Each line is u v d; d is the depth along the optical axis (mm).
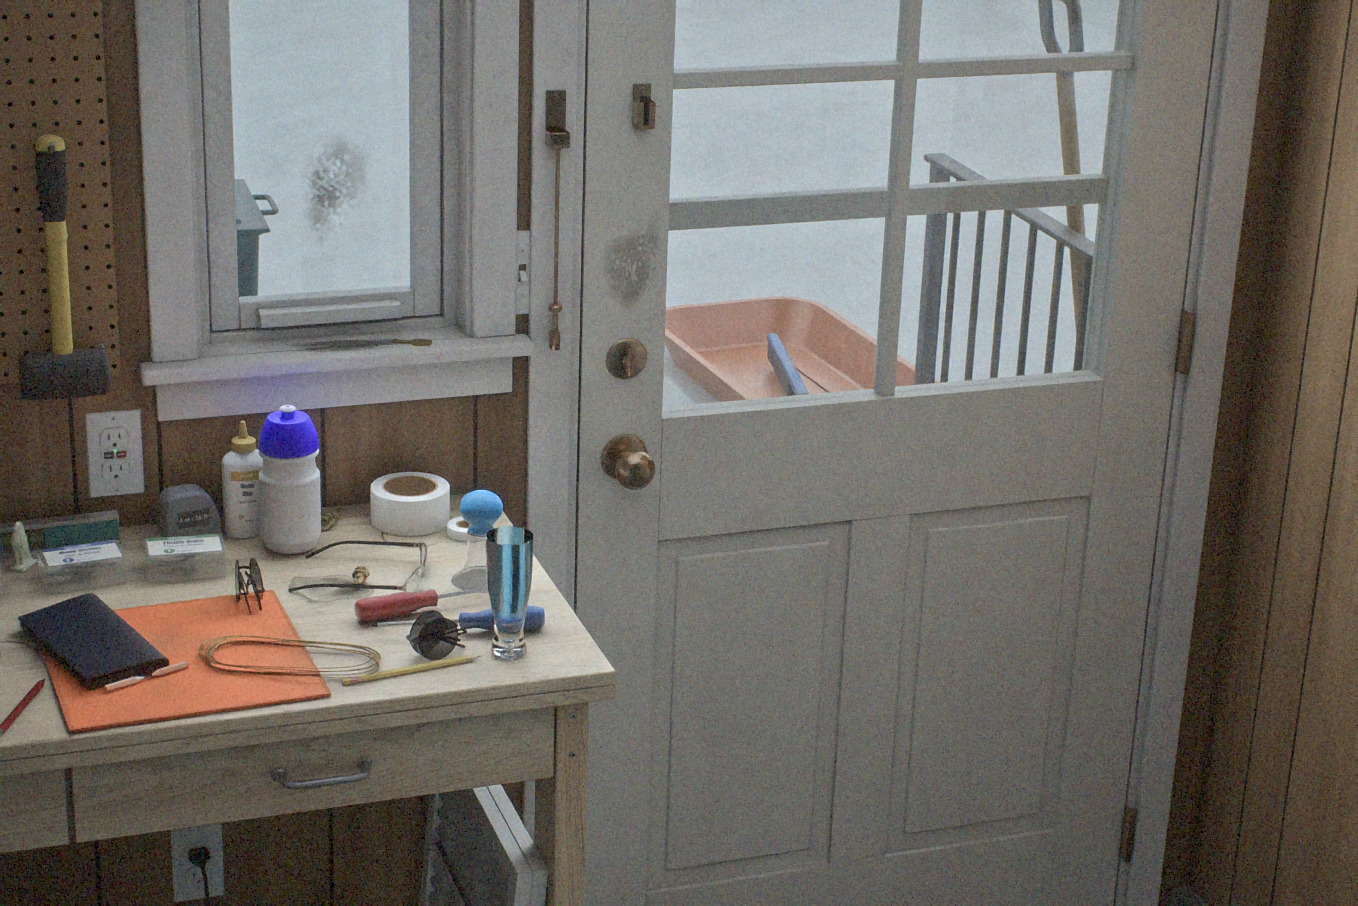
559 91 3061
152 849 3265
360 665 2753
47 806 2623
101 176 2900
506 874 2924
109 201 2914
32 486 3030
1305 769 3553
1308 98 3393
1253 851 3709
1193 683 3759
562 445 3242
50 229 2856
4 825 2614
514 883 2893
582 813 2854
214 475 3105
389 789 2756
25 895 3227
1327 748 3494
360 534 3094
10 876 3210
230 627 2820
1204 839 3844
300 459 2978
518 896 2893
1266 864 3677
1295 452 3503
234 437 3044
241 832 3301
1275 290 3514
